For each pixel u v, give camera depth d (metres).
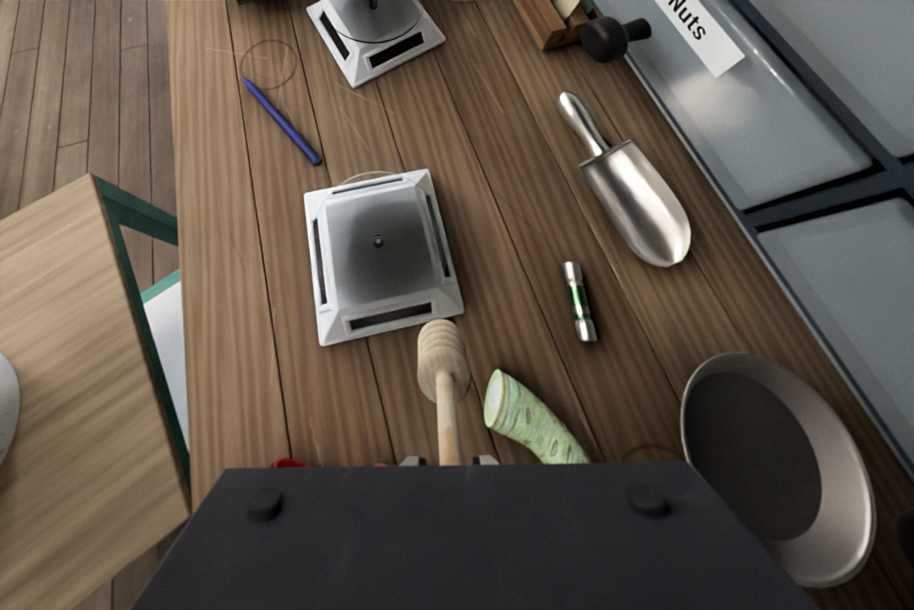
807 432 0.316
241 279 0.384
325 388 0.343
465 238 0.397
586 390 0.339
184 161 0.439
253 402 0.340
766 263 0.378
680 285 0.374
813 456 0.310
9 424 0.466
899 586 0.284
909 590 0.283
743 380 0.333
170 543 0.922
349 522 0.077
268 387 0.344
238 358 0.354
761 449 0.313
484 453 0.321
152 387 0.488
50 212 0.587
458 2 0.535
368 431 0.329
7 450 0.461
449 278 0.364
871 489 0.284
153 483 0.447
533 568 0.066
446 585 0.064
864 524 0.278
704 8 0.200
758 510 0.297
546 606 0.060
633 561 0.066
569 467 0.087
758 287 0.372
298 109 0.466
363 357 0.353
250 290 0.379
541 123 0.452
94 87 1.485
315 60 0.497
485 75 0.483
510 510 0.077
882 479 0.310
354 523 0.077
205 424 0.333
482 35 0.510
